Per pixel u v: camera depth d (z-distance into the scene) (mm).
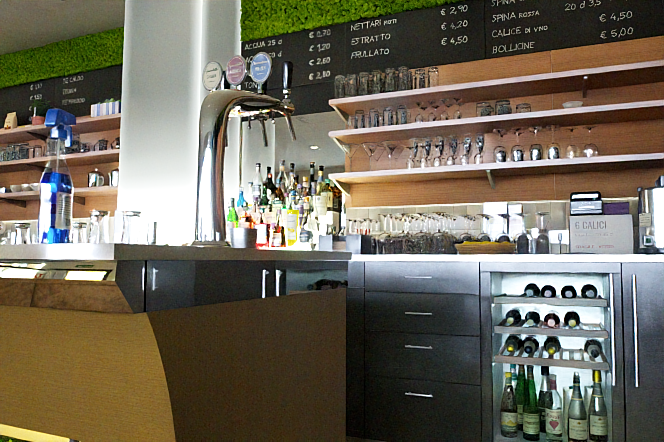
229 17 3638
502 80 2773
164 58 3457
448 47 3169
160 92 3451
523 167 2717
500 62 3047
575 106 2735
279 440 1227
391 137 3167
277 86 3622
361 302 2669
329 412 1486
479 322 2436
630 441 2165
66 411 1003
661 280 2160
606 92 2817
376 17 3366
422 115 3211
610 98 2807
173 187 3357
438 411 2483
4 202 4671
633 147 2749
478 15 3110
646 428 2145
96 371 950
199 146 1287
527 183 2947
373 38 3365
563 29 2918
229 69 1415
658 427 2129
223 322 1040
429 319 2528
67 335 951
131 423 939
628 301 2202
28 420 1051
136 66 3550
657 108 2519
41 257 841
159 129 3434
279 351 1238
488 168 2773
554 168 2741
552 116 2680
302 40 3569
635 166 2666
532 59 2978
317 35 3526
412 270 2576
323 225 3199
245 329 1110
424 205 3162
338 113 3250
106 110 3962
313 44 3533
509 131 3003
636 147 2744
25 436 1179
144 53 3529
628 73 2592
